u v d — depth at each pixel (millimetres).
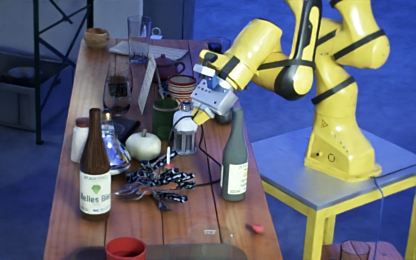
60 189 2194
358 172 2458
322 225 2343
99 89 2805
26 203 3735
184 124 2370
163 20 5251
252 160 2396
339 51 2385
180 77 2621
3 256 3356
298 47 2168
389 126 4668
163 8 5222
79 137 2307
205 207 2148
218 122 2609
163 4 5213
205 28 6035
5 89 4340
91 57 3070
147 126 2564
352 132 2478
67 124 2550
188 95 2574
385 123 4701
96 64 3009
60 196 2162
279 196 2419
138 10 4750
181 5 5270
